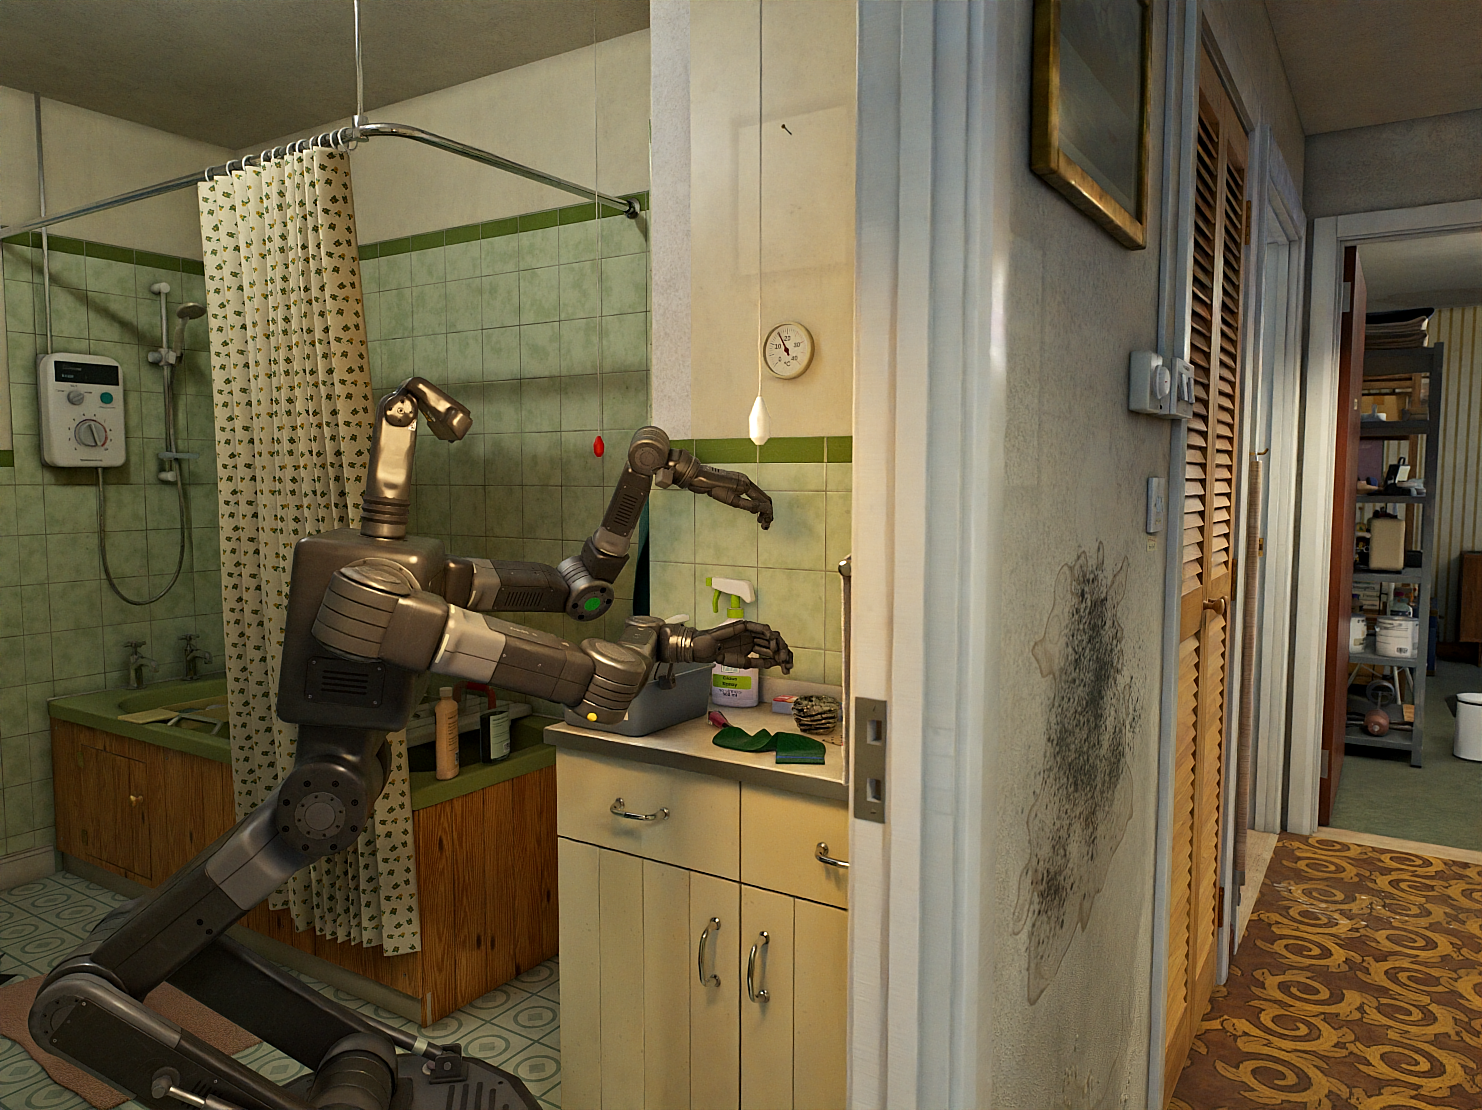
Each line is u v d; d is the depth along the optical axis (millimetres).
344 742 1406
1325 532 3513
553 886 2669
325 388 2140
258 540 2391
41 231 3109
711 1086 1709
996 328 946
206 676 3578
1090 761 1380
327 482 2187
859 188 973
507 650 1306
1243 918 2909
